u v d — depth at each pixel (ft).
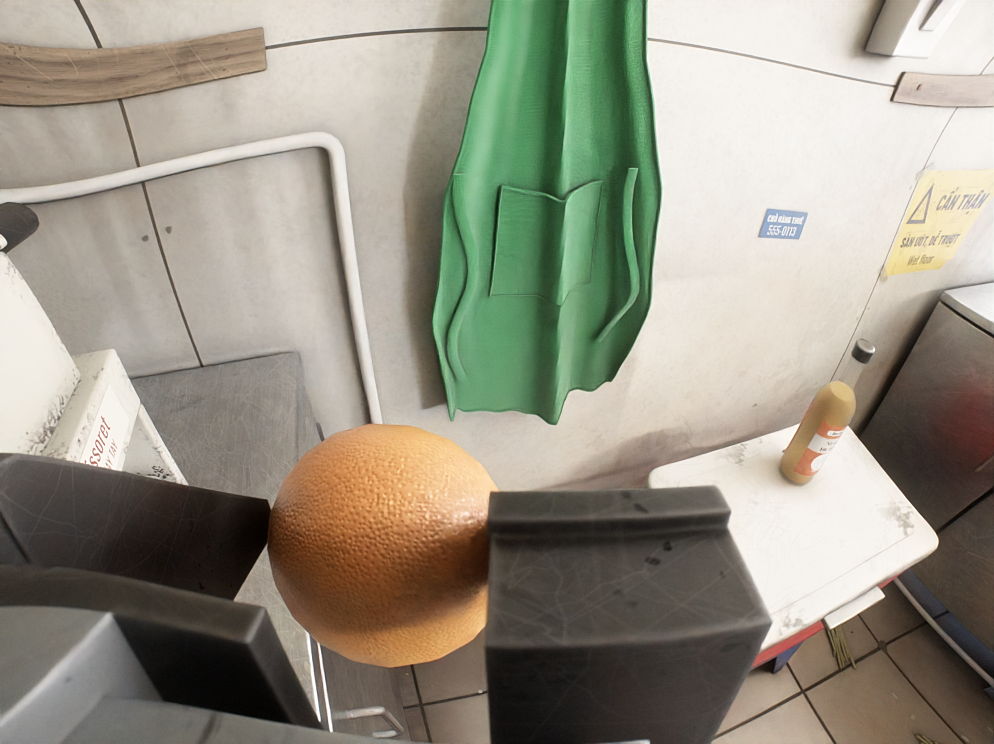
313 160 1.617
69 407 0.828
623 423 3.005
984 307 3.007
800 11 1.645
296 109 1.487
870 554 2.258
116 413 0.946
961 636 3.523
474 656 3.636
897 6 1.649
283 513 0.407
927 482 3.461
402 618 0.369
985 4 1.842
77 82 1.179
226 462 1.577
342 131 1.584
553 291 2.029
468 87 1.607
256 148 1.462
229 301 1.842
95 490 0.230
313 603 0.371
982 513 3.042
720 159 2.038
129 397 1.027
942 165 2.422
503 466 2.942
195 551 0.327
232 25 1.242
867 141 2.161
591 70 1.544
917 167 2.375
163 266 1.659
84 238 1.475
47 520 0.196
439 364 2.338
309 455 0.448
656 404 2.983
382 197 1.778
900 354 3.718
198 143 1.440
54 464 0.203
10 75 1.135
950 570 3.294
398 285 2.025
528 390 2.465
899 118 2.115
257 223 1.691
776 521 2.482
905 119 2.129
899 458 3.757
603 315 2.274
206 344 1.923
